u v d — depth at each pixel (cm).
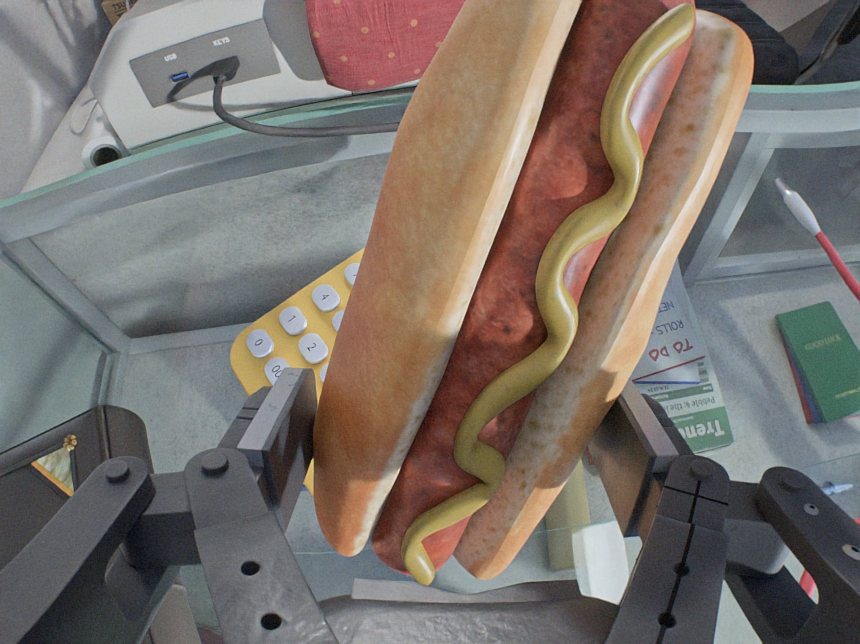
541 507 10.8
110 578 7.5
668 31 6.0
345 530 11.1
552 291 8.1
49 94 46.3
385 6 24.7
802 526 6.2
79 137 44.2
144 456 18.8
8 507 15.7
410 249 8.5
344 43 26.6
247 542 5.9
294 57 30.6
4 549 14.8
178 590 15.9
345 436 10.4
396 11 24.9
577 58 7.1
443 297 8.4
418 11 24.9
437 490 10.3
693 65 7.3
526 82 6.9
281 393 10.8
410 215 8.5
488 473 9.6
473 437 9.2
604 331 9.0
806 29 123.7
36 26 44.2
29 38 43.2
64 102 49.1
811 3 119.1
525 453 10.6
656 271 8.3
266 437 9.2
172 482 8.3
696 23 7.2
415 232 8.4
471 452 9.3
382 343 9.2
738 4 97.3
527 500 10.7
